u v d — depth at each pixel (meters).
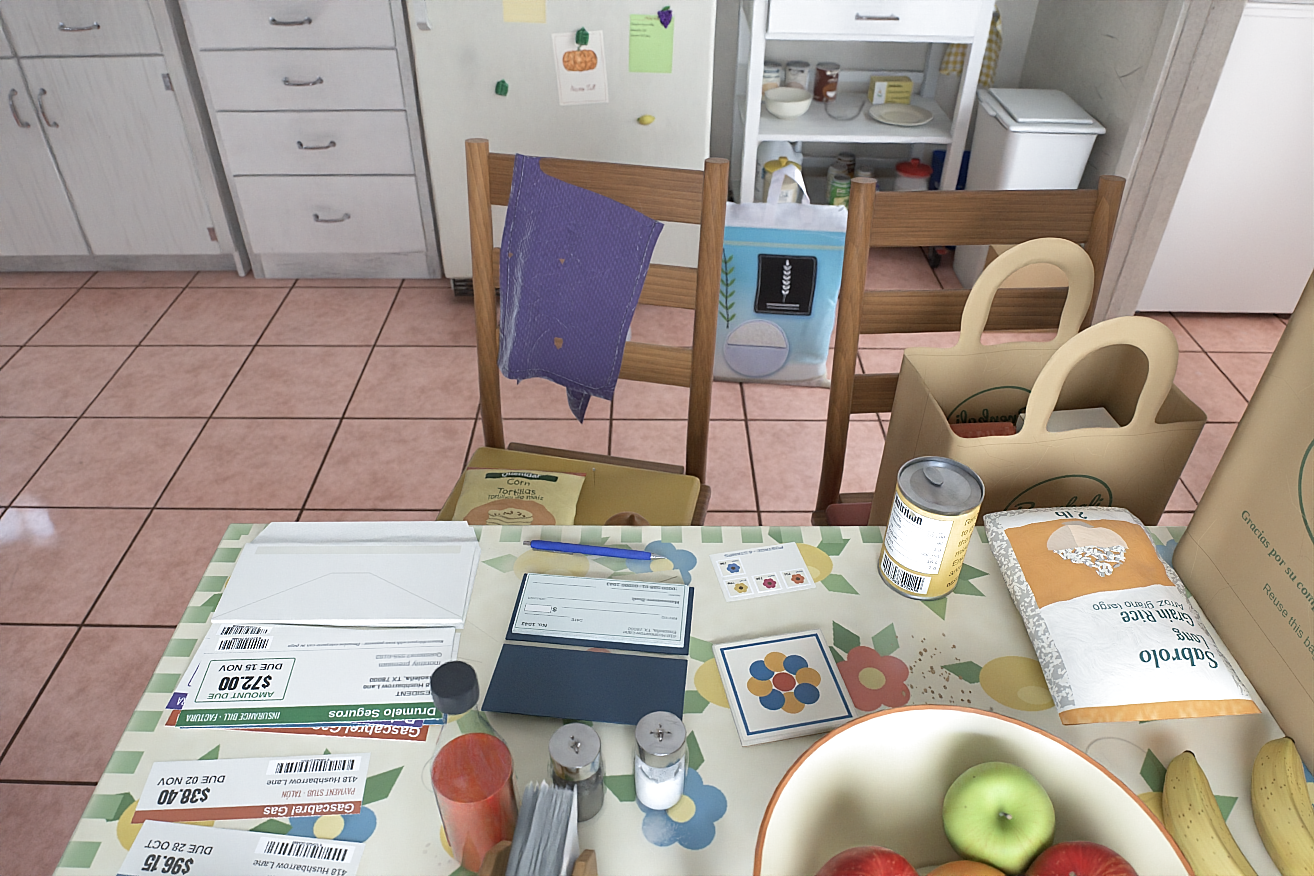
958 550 0.807
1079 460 1.005
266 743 0.714
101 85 2.469
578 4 2.193
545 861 0.504
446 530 0.901
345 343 2.574
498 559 0.877
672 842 0.655
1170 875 0.561
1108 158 2.474
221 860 0.637
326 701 0.741
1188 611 0.777
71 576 1.857
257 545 0.876
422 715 0.732
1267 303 2.691
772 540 0.902
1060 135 2.421
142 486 2.082
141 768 0.694
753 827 0.664
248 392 2.382
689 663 0.782
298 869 0.633
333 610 0.812
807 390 2.413
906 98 2.945
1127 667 0.727
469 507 1.293
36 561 1.889
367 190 2.675
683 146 2.414
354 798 0.678
